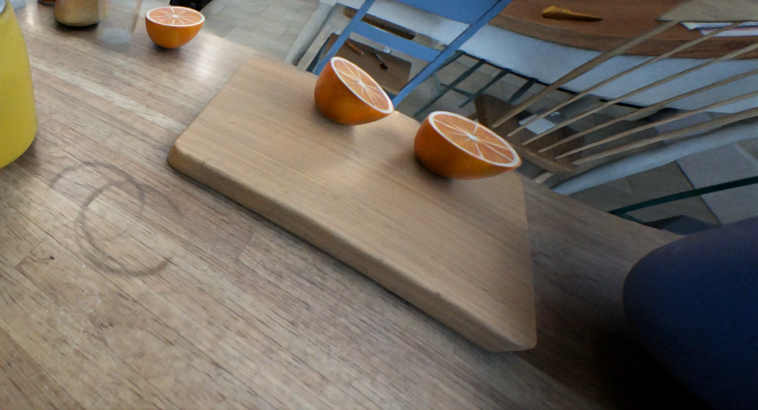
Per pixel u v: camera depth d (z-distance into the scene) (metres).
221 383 0.174
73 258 0.220
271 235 0.223
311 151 0.237
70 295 0.206
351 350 0.178
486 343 0.166
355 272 0.205
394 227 0.197
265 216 0.228
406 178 0.220
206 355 0.182
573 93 1.802
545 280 0.193
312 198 0.212
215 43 0.369
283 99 0.273
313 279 0.203
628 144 0.755
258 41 2.095
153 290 0.205
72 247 0.224
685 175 1.359
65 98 0.316
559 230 0.215
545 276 0.194
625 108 1.602
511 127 0.951
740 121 0.723
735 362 0.122
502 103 1.028
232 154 0.237
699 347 0.128
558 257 0.202
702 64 0.628
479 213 0.201
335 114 0.240
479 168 0.186
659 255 0.150
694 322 0.130
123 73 0.337
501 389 0.159
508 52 0.856
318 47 2.058
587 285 0.189
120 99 0.312
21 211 0.243
